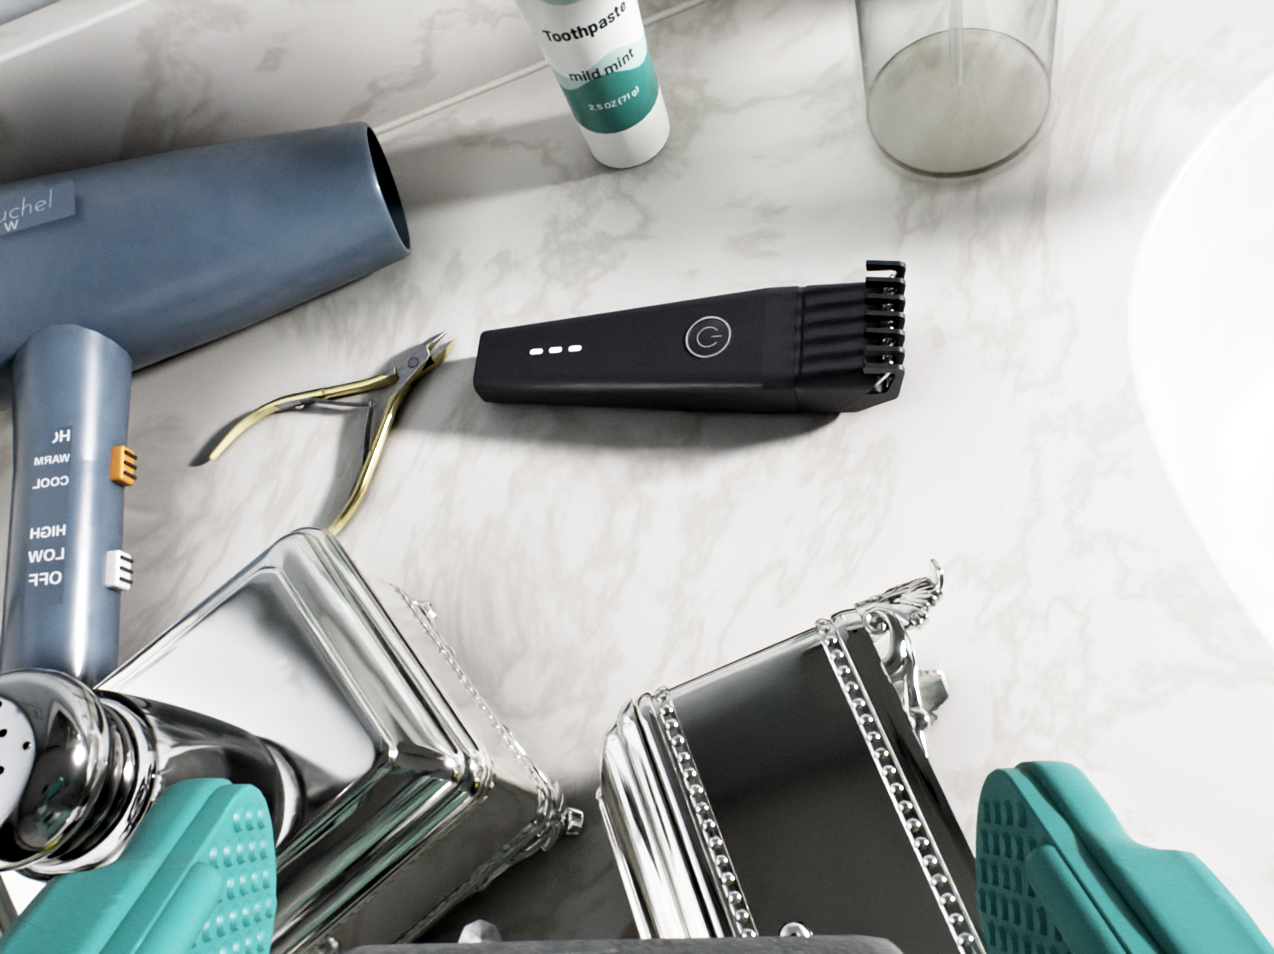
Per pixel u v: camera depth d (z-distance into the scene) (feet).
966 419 1.351
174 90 1.617
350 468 1.537
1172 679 1.188
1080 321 1.364
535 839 1.224
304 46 1.607
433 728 1.039
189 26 1.540
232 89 1.638
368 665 1.065
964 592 1.274
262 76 1.632
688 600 1.349
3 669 1.393
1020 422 1.334
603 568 1.391
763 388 1.348
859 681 0.925
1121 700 1.192
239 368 1.650
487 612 1.406
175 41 1.554
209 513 1.565
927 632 1.267
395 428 1.544
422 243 1.656
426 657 1.172
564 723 1.328
